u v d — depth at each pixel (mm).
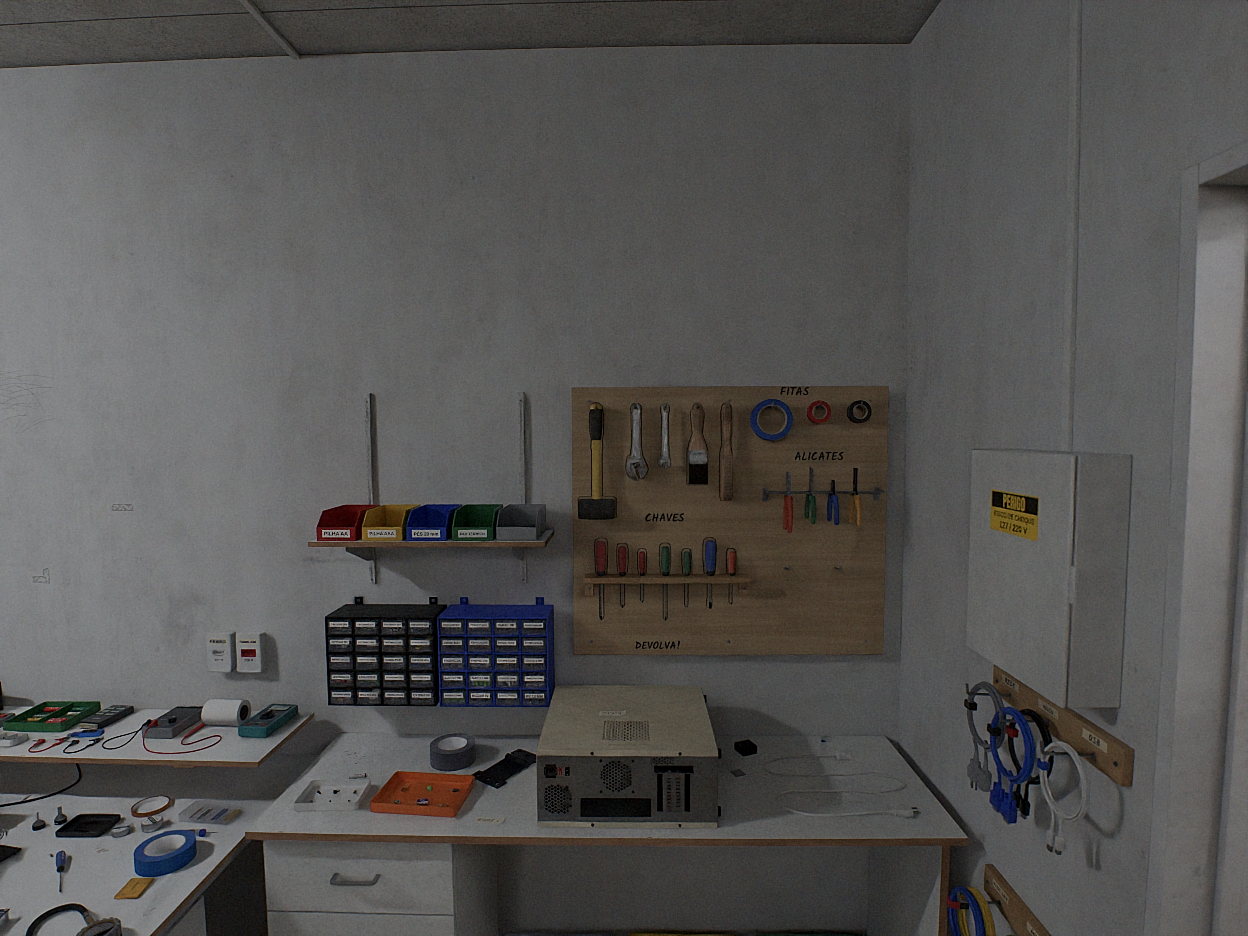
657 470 1880
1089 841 1111
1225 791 934
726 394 1863
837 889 1975
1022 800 1201
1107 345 1071
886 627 1923
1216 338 901
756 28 1755
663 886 1987
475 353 1901
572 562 1932
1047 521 1081
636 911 1993
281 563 1952
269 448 1931
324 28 1736
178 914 1361
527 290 1887
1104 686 1040
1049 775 1148
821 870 1973
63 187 1898
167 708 1987
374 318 1901
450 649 1844
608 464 1882
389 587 1949
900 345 1873
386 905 1515
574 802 1495
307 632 1963
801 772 1736
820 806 1576
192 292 1908
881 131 1838
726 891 1983
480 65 1851
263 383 1920
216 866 1469
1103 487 1020
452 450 1920
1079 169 1132
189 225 1897
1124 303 1031
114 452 1942
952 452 1607
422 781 1694
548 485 1920
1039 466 1102
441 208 1878
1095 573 1029
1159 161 955
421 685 1841
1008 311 1359
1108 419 1070
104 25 1695
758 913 1985
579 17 1705
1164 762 951
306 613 1959
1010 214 1347
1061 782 1188
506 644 1812
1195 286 897
